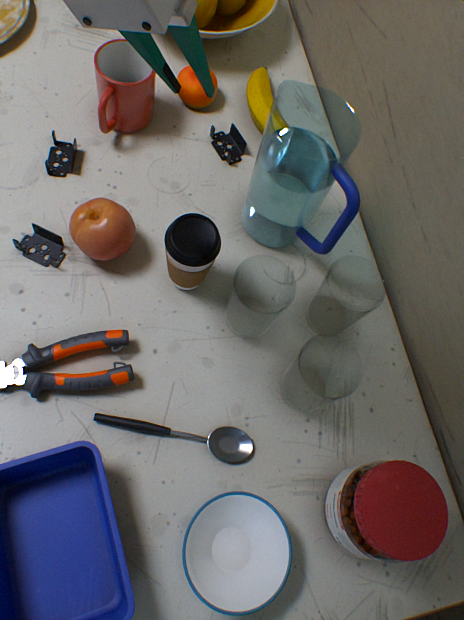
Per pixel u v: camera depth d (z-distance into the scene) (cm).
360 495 50.7
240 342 66.7
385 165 71.1
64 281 65.6
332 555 59.0
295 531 59.2
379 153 72.2
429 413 68.9
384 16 66.7
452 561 61.0
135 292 66.7
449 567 60.7
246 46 86.4
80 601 52.8
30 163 71.1
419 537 49.9
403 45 63.7
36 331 62.6
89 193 70.9
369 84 72.3
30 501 55.4
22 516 54.8
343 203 77.8
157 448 60.0
